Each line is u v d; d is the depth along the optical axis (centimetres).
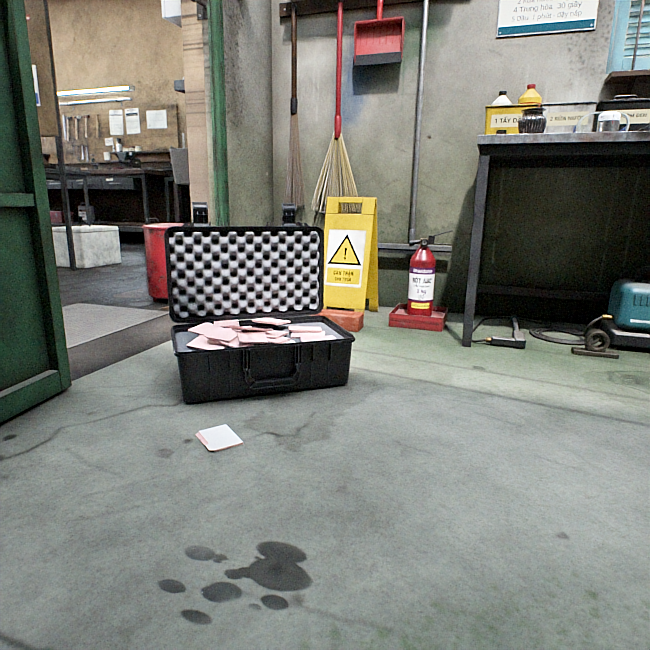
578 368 155.4
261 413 118.5
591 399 130.4
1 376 110.9
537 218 210.8
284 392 131.4
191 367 119.4
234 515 79.7
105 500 83.0
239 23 202.2
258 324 151.1
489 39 200.6
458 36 204.2
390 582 66.1
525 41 196.5
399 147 223.2
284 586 64.9
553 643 57.0
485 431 110.9
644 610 61.8
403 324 202.3
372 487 88.3
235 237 145.1
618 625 59.6
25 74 108.5
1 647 55.2
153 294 242.0
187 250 142.3
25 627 57.9
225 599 62.7
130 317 211.6
